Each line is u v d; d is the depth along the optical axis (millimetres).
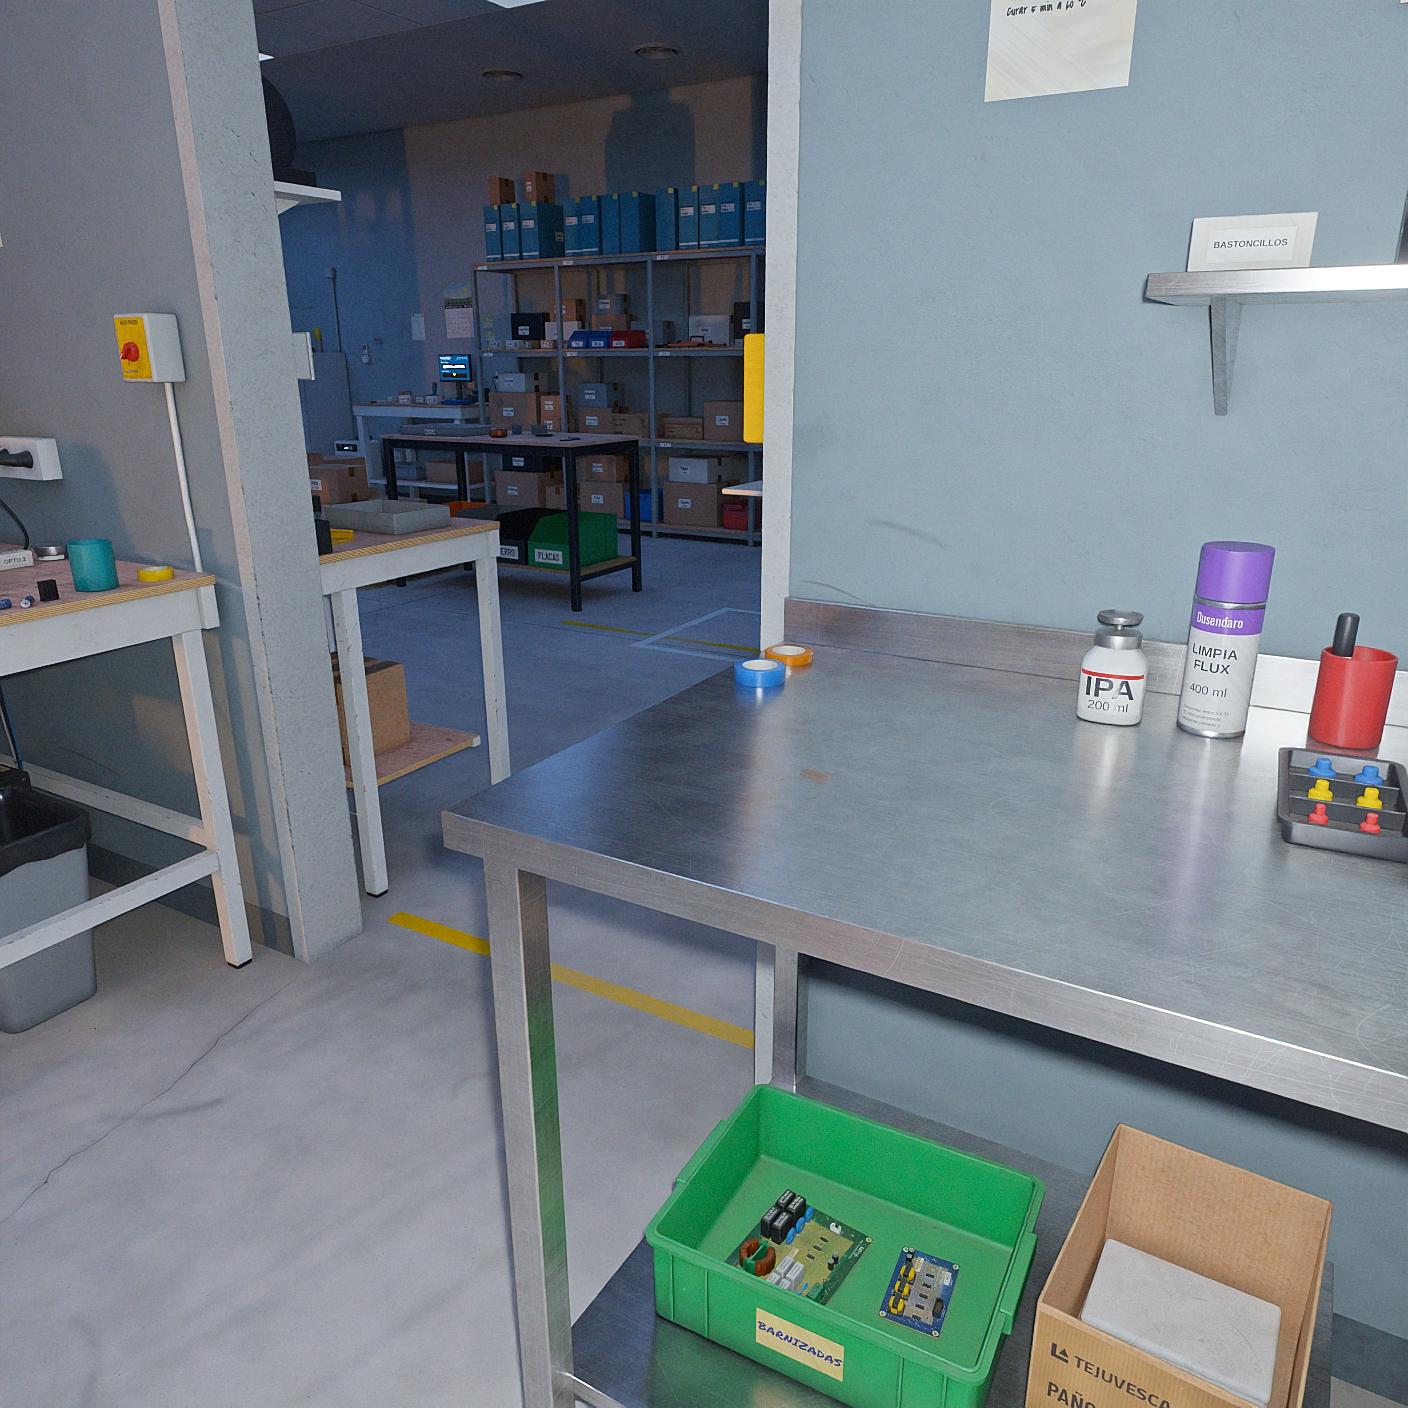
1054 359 1196
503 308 8409
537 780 974
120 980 2236
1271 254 944
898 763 1011
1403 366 1036
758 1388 1131
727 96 7022
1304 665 1135
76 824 2046
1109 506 1209
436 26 5857
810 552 1416
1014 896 762
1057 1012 665
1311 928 718
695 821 887
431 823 2984
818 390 1348
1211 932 713
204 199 1820
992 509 1277
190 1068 1958
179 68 1758
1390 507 1073
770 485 1416
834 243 1286
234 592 2072
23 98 1987
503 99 7519
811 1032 1639
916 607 1361
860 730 1101
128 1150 1755
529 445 5316
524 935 944
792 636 1444
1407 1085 571
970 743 1063
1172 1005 633
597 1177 1694
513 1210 1057
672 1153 1744
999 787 954
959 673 1297
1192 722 1083
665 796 938
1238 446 1126
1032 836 857
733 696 1213
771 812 904
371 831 2516
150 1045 2024
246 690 2139
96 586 1911
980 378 1242
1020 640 1285
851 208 1264
